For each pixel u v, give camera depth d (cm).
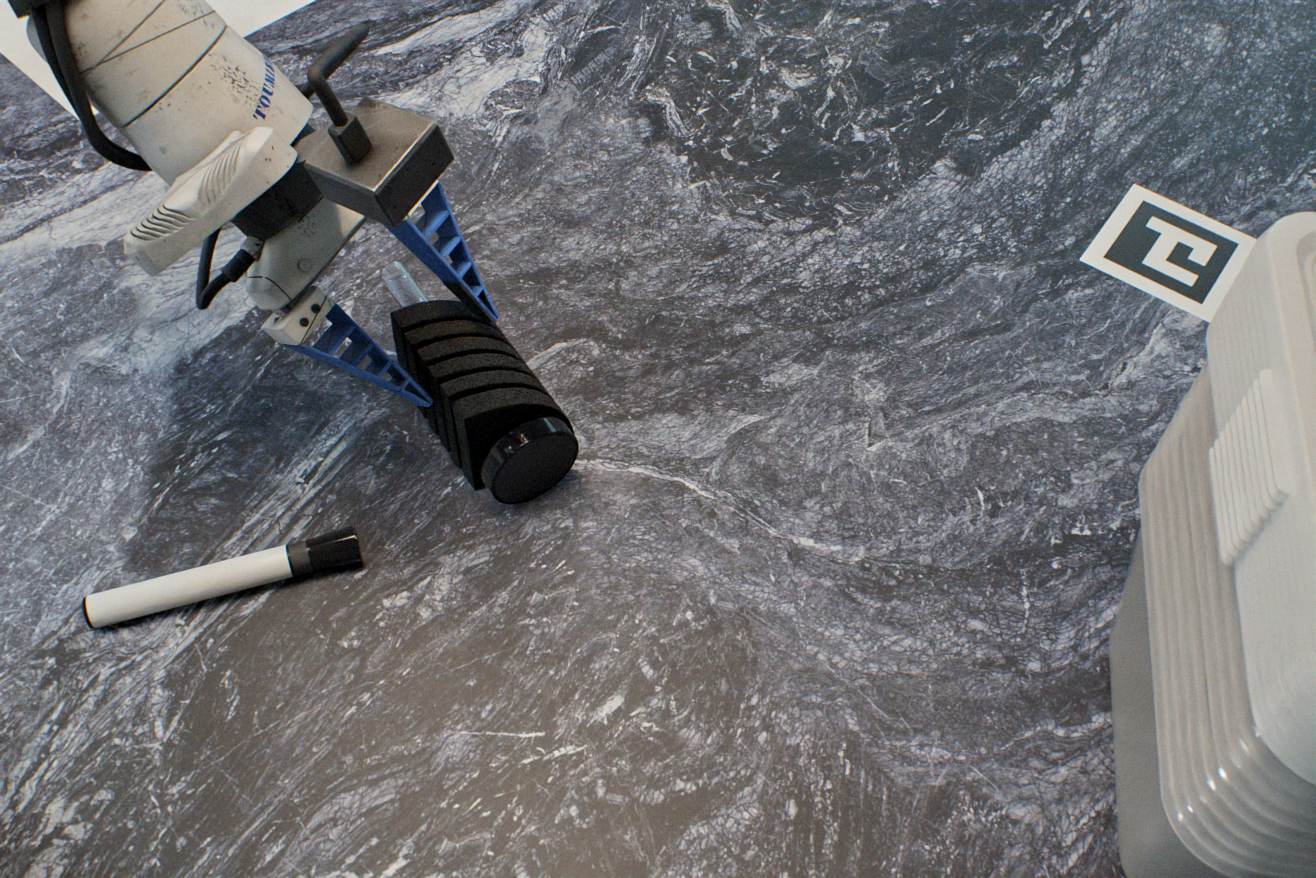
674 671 63.3
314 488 69.0
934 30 95.0
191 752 59.9
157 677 62.1
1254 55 94.6
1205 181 86.1
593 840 58.1
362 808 58.6
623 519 68.5
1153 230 83.0
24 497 68.0
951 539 68.4
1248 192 85.6
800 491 69.9
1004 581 67.0
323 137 54.4
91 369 73.3
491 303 68.8
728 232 81.6
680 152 85.9
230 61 56.9
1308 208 84.9
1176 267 81.1
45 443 70.1
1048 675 63.8
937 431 72.7
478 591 65.6
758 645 64.3
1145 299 79.4
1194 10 97.7
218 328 75.4
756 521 68.7
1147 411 74.1
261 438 70.8
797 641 64.5
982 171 85.9
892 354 76.0
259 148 53.4
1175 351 76.9
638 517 68.6
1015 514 69.5
